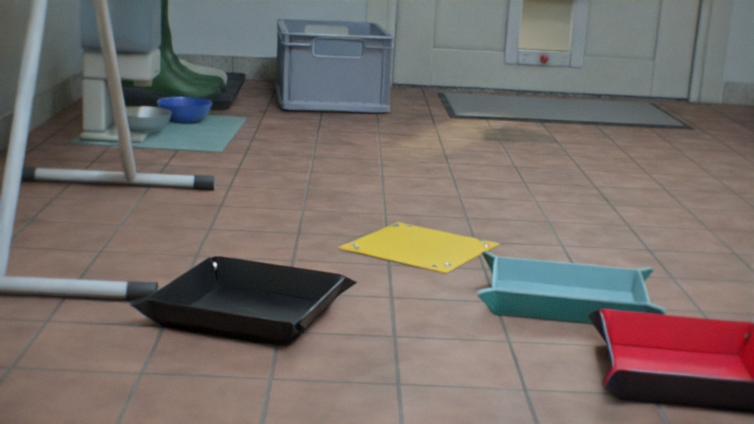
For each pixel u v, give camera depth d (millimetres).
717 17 3436
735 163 2628
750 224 2087
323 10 3430
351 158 2449
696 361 1399
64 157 2307
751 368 1367
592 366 1375
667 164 2574
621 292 1645
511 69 3494
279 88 3172
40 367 1281
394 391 1271
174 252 1727
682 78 3513
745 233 2023
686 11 3457
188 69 3115
